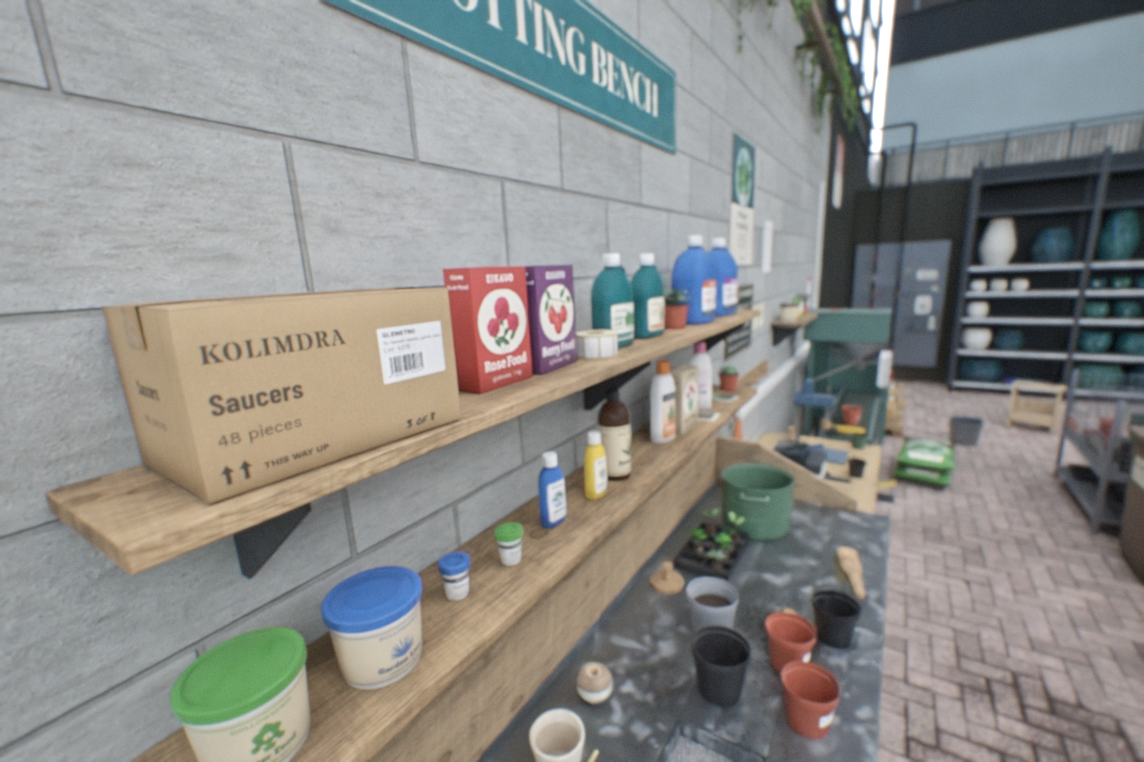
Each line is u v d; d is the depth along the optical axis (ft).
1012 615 8.792
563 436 4.283
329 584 2.551
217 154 1.976
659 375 4.972
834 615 4.671
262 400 1.547
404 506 2.911
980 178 20.939
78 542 1.732
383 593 2.249
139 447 1.800
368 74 2.484
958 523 11.867
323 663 2.335
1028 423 18.500
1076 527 11.471
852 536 6.212
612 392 4.083
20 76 1.527
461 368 2.709
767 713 3.829
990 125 33.026
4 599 1.596
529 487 3.933
